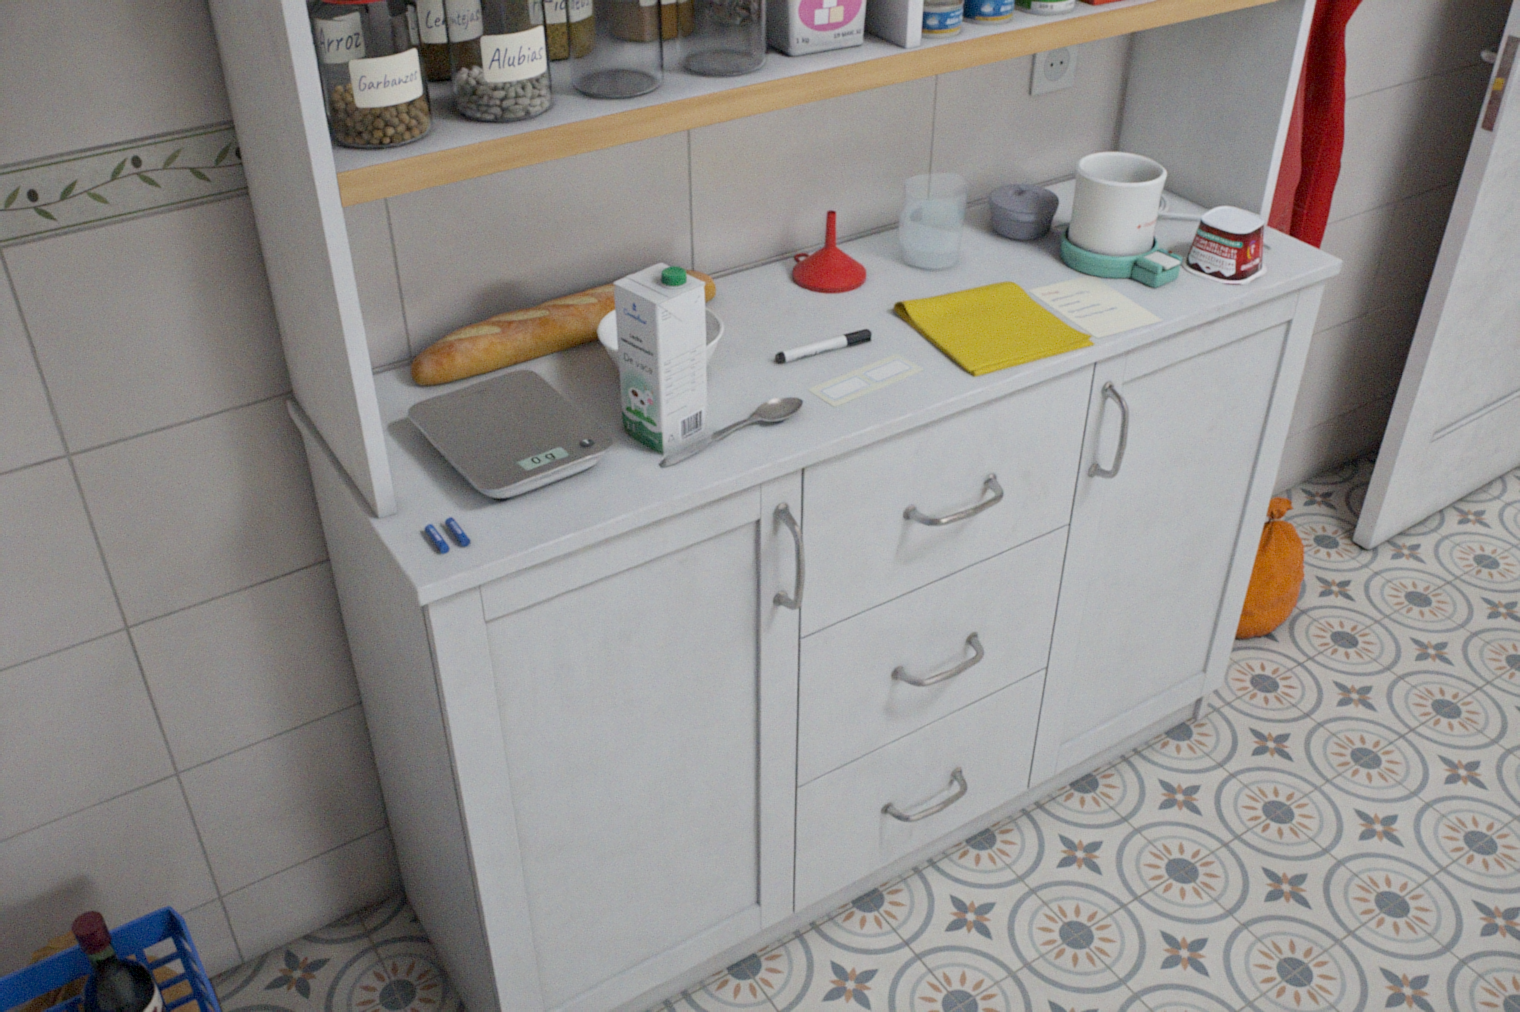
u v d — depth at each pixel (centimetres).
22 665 162.1
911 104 193.9
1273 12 187.2
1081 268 189.4
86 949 147.3
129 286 147.6
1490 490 305.0
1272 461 212.3
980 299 181.2
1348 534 291.7
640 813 172.0
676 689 164.3
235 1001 199.3
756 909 195.2
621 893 177.9
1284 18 186.0
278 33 116.8
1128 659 219.5
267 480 167.9
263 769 189.1
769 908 196.9
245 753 186.1
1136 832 225.4
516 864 162.9
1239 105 196.8
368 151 127.1
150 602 167.3
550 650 150.1
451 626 139.8
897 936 208.9
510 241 170.1
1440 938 208.1
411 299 166.6
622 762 165.5
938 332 174.3
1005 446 174.5
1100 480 189.5
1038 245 197.2
